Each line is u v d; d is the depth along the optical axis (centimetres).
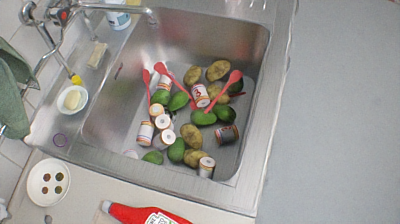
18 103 61.1
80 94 82.0
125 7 66.2
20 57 59.6
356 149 166.8
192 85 111.8
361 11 221.4
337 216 149.5
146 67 111.6
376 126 173.1
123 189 70.5
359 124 174.4
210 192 69.5
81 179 71.9
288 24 93.4
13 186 73.7
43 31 69.2
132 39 96.2
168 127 99.0
